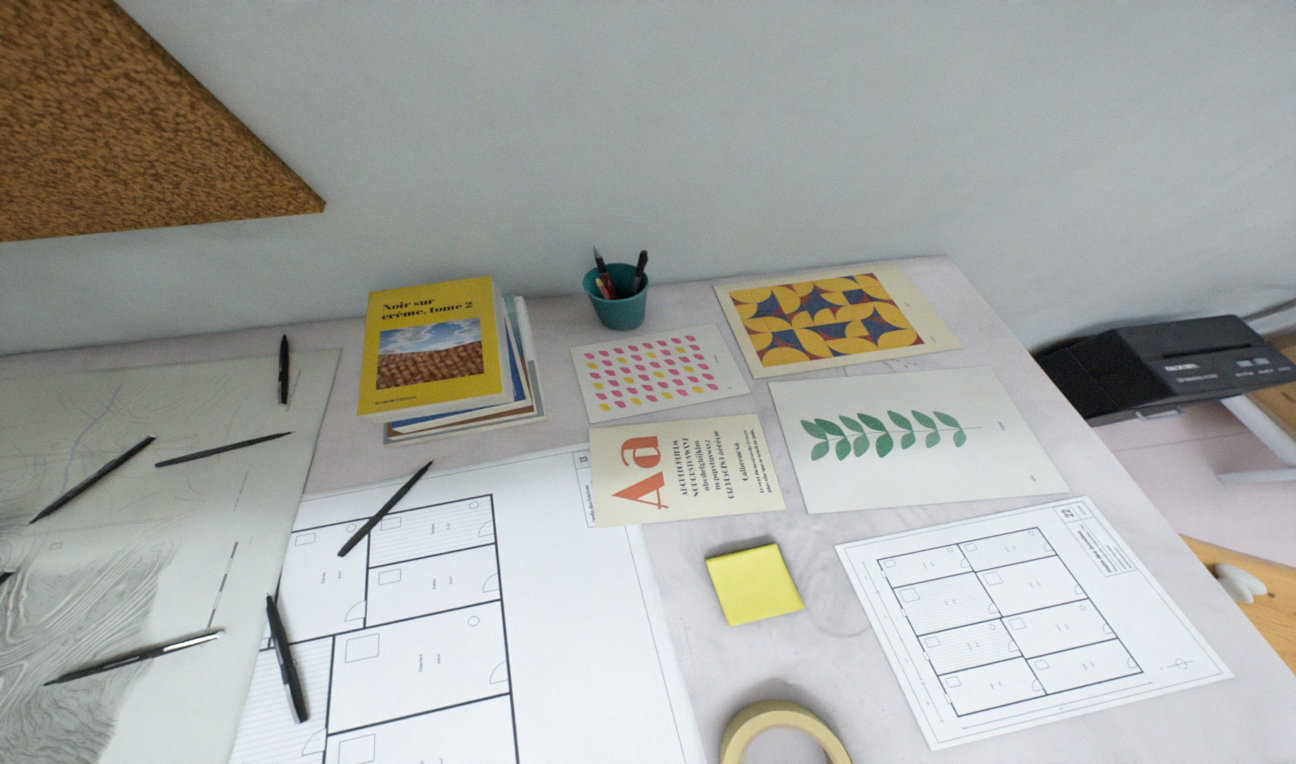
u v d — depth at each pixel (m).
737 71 0.355
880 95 0.395
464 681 0.385
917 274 0.645
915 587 0.419
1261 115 0.486
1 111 0.294
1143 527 0.448
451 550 0.444
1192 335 1.040
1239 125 0.496
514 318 0.570
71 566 0.440
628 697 0.377
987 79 0.394
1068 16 0.349
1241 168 0.575
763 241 0.585
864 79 0.377
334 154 0.377
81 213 0.379
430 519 0.461
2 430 0.524
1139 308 1.068
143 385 0.556
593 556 0.439
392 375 0.455
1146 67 0.405
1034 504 0.462
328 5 0.277
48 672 0.392
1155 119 0.470
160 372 0.566
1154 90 0.432
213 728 0.369
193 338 0.596
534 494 0.474
